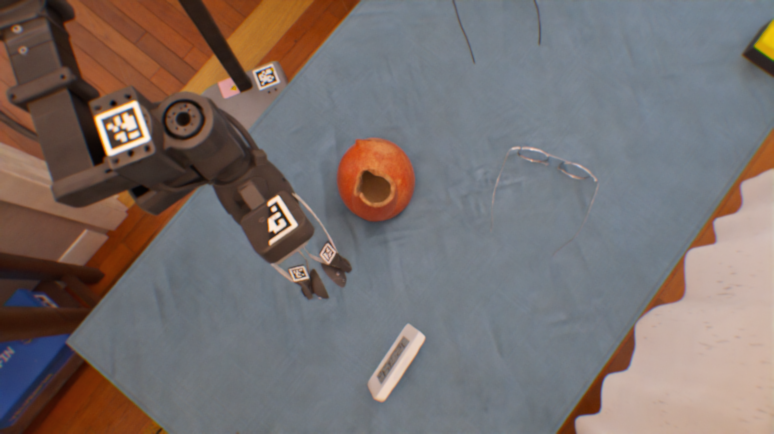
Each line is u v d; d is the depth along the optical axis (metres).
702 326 0.719
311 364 0.888
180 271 0.914
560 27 0.979
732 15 0.981
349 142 0.947
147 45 1.763
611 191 0.931
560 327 0.896
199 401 0.880
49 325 1.116
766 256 0.719
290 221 0.489
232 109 1.560
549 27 0.979
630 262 0.912
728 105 0.954
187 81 1.743
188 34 1.769
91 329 0.899
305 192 0.934
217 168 0.462
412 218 0.926
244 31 1.765
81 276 1.524
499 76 0.965
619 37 0.975
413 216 0.926
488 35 0.977
